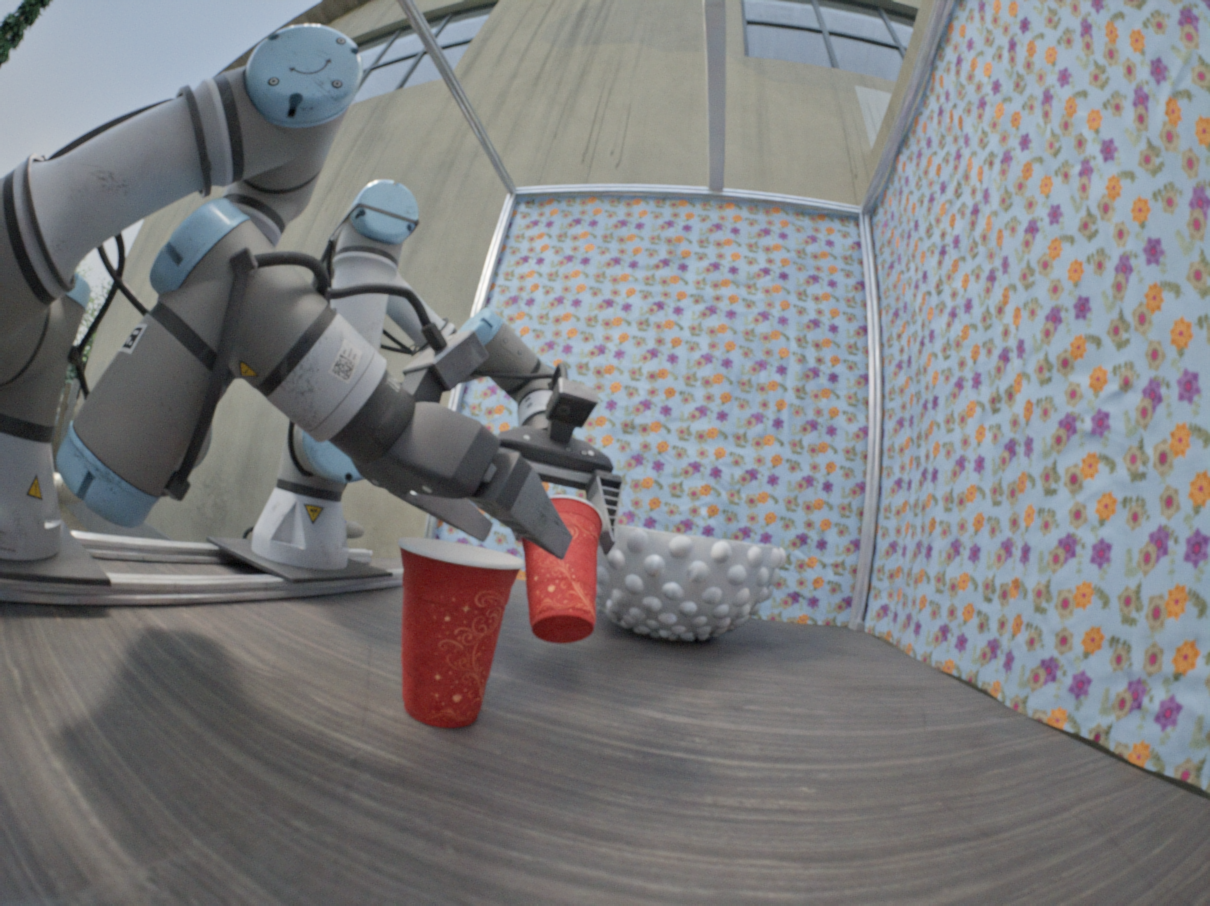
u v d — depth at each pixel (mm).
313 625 341
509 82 2085
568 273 1023
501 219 1061
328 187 2179
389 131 2185
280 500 454
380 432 236
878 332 839
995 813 132
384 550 1643
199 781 102
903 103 567
